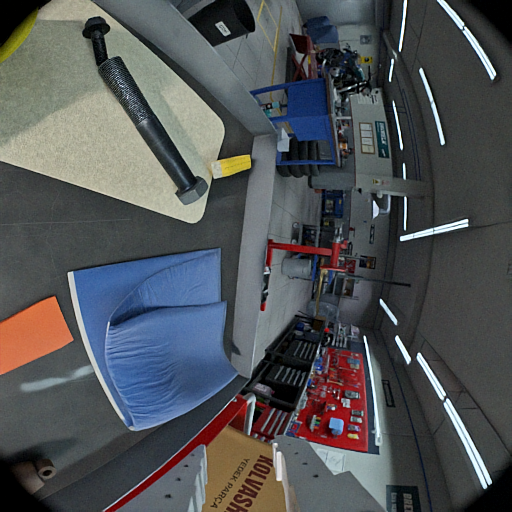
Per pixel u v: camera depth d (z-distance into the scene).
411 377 2.669
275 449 0.055
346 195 6.995
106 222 0.112
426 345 2.555
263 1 1.256
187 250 0.199
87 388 0.090
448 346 1.829
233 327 0.312
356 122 3.809
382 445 1.370
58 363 0.073
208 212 0.222
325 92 1.060
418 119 2.959
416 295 3.299
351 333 5.383
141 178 0.131
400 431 1.512
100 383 0.102
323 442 1.622
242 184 0.282
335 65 2.138
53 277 0.077
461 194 1.926
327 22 2.901
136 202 0.132
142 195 0.136
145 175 0.134
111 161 0.103
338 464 1.244
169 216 0.170
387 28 2.571
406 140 4.395
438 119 2.121
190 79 0.144
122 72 0.069
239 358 0.309
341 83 2.276
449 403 0.979
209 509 0.100
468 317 1.535
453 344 1.715
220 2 0.447
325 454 1.434
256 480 0.157
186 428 0.167
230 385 0.275
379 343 5.234
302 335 4.173
